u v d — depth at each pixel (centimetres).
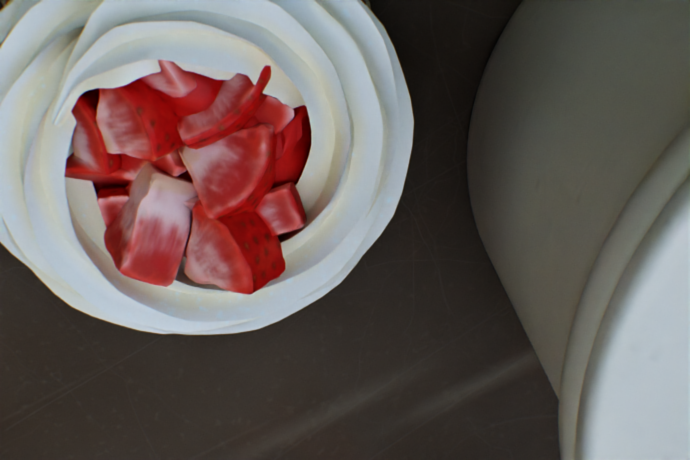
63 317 23.0
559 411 14.6
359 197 17.5
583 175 16.2
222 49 16.0
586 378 13.7
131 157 17.1
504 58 20.7
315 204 17.8
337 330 23.7
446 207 22.8
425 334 23.9
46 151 17.2
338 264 18.2
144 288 18.0
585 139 16.5
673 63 15.5
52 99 16.6
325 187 17.6
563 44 18.7
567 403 14.3
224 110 16.4
